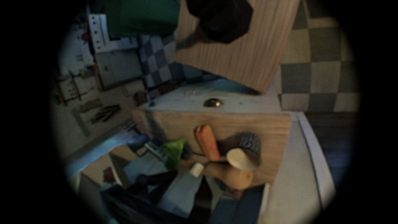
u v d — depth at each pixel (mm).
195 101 566
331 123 666
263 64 319
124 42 1441
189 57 462
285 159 500
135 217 50
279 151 247
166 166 599
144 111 611
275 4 205
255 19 261
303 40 591
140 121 757
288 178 388
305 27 532
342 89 520
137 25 711
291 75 778
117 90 1894
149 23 824
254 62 333
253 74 353
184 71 1428
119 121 1929
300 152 491
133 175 617
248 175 285
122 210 57
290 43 666
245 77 374
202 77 1320
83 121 1268
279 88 892
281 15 214
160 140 673
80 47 1078
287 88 846
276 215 258
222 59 390
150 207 68
